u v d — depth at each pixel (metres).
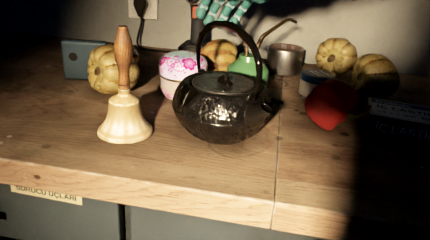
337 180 0.473
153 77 0.808
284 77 0.869
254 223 0.438
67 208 0.528
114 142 0.523
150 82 0.776
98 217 0.524
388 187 0.466
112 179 0.451
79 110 0.622
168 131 0.571
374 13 0.930
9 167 0.473
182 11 1.014
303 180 0.468
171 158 0.498
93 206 0.518
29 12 1.095
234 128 0.496
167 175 0.459
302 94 0.760
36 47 0.976
